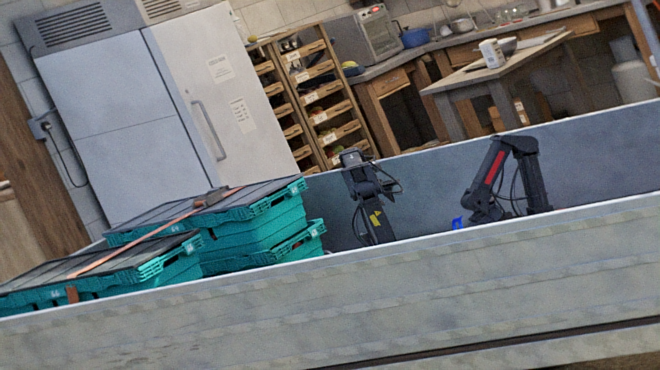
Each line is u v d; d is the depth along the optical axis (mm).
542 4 10886
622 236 4067
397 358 4446
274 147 8837
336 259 4418
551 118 11273
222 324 4641
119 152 8516
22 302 5161
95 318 4808
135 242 5384
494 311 4282
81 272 5126
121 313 4764
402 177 5934
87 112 8509
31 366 4967
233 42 8780
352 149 5255
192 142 8338
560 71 11373
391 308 4403
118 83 8372
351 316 4462
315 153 9669
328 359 4539
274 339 4588
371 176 5029
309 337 4539
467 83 8544
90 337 4846
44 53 8488
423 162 5880
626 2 10376
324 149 10225
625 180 5600
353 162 5103
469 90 8638
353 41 10640
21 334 4946
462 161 5817
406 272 4346
